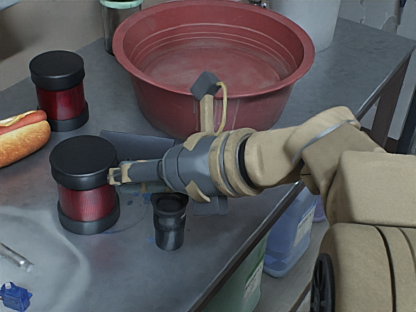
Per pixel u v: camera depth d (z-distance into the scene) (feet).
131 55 2.760
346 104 2.917
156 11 2.896
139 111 2.776
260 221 2.246
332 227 0.865
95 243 2.115
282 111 2.757
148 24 2.876
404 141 7.062
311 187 1.465
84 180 1.976
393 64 3.259
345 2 6.471
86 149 2.063
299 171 1.563
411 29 6.209
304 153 1.315
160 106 2.503
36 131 2.410
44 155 2.486
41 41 3.006
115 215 2.172
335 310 0.781
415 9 6.077
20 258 1.996
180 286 1.985
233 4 2.998
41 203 2.260
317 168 1.151
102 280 1.987
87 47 3.229
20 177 2.370
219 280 2.060
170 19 2.958
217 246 2.135
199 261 2.075
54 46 3.099
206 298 2.066
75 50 3.250
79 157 2.026
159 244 2.095
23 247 2.083
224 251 2.118
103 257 2.066
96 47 3.234
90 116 2.724
